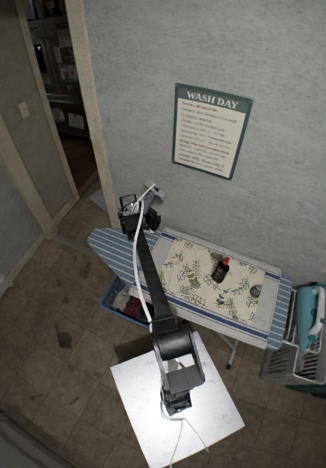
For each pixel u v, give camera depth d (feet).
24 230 6.342
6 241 5.798
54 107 9.512
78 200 8.327
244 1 1.210
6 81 3.963
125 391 2.710
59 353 5.301
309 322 2.738
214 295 3.178
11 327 5.609
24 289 6.285
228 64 1.666
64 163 6.886
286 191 2.391
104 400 4.703
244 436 4.169
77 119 9.599
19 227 6.111
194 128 2.294
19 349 5.282
